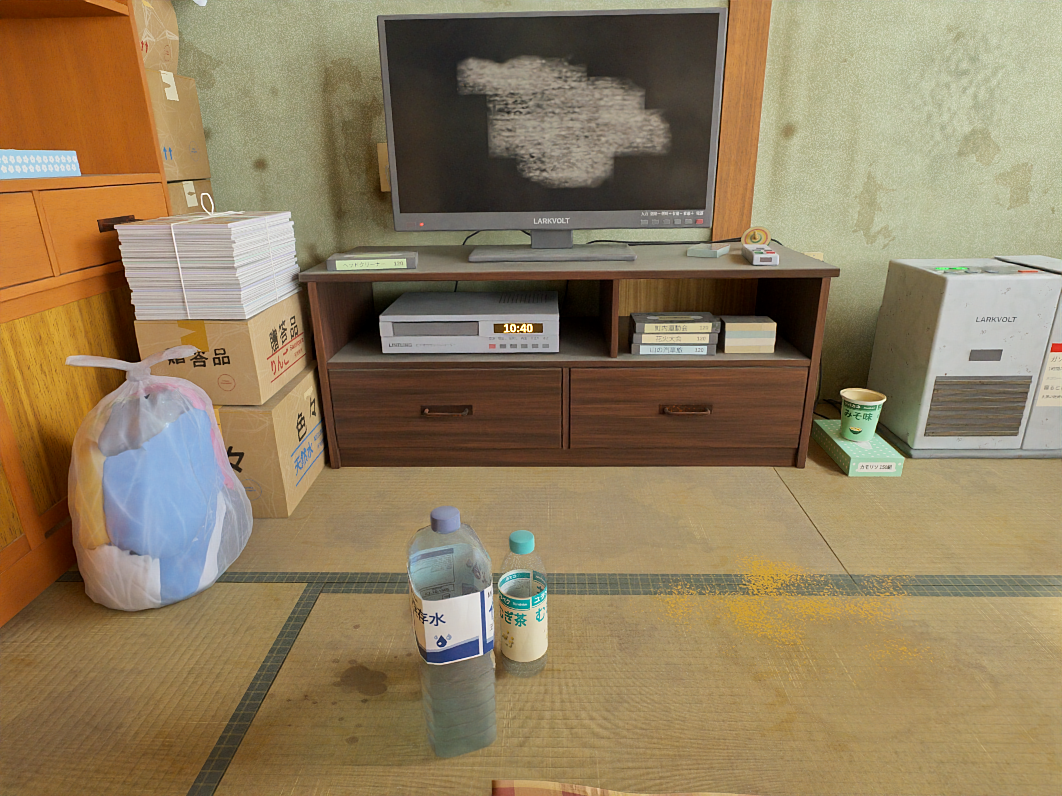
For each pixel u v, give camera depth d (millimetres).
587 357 1485
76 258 1203
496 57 1422
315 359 1721
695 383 1473
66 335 1212
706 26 1391
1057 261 1580
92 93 1410
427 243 1833
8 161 1145
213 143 1759
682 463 1554
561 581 1143
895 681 917
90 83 1403
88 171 1465
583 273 1385
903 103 1680
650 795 735
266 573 1178
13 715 883
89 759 816
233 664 967
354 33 1660
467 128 1472
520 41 1410
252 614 1073
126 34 1370
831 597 1092
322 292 1459
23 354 1114
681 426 1509
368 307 1821
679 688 911
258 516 1357
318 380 1538
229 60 1689
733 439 1516
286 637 1019
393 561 1208
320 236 1835
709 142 1468
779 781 774
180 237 1183
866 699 888
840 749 814
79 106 1420
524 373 1476
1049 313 1469
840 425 1658
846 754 807
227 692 916
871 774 781
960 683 912
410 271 1402
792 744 822
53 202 1149
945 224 1778
